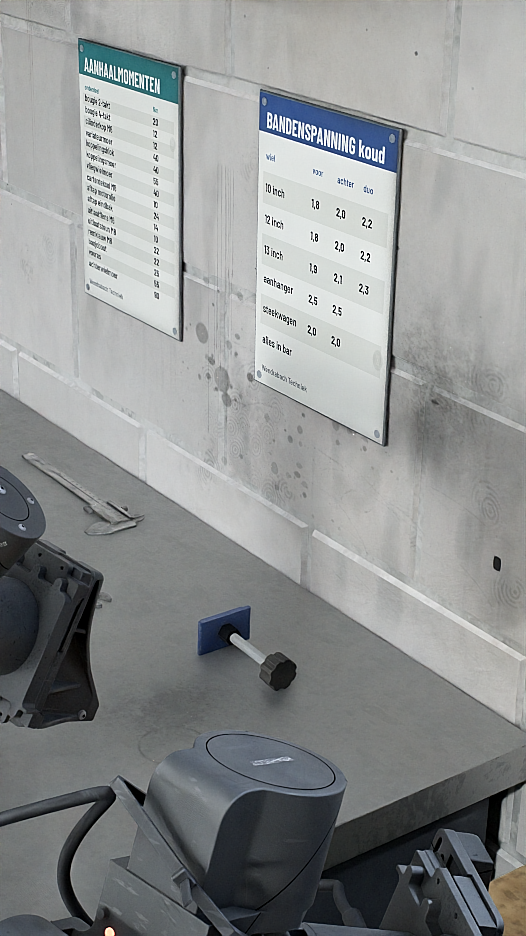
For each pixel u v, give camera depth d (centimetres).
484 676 145.8
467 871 62.7
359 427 152.0
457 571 145.6
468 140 131.9
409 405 145.9
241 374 167.7
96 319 191.1
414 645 153.4
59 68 184.9
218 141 161.8
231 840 54.4
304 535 165.2
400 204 140.7
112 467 193.6
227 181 162.0
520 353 132.4
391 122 140.1
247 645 151.1
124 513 180.5
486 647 144.6
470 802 138.7
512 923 118.7
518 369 133.0
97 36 176.5
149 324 180.1
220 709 144.7
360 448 153.5
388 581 154.5
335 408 154.5
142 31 168.8
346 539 158.8
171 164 168.9
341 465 156.7
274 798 55.0
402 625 154.3
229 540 176.1
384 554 154.1
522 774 141.8
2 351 214.5
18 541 82.2
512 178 128.7
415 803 134.2
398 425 147.9
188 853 54.5
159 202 172.6
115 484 189.1
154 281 177.1
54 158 190.7
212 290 168.8
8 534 81.6
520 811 145.8
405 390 145.9
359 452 153.8
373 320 146.7
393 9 135.8
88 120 181.1
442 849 64.8
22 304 206.4
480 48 128.4
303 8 145.7
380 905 141.2
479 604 144.0
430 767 137.0
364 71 140.7
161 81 166.9
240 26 154.3
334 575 161.8
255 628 158.4
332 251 149.4
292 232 153.9
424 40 133.5
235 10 154.4
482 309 135.0
